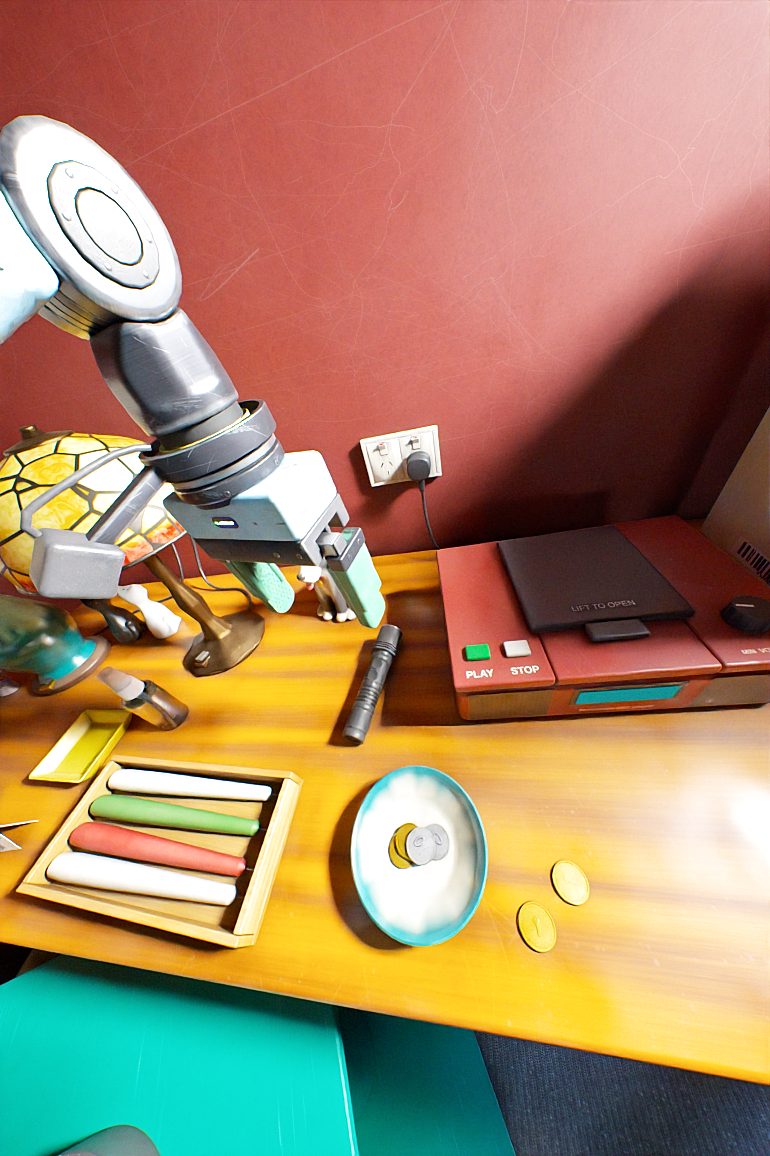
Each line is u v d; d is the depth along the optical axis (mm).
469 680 275
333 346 385
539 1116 548
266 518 160
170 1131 264
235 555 203
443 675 377
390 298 350
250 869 267
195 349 131
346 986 217
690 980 191
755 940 197
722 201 287
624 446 439
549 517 526
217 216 317
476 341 371
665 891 219
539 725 314
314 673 419
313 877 264
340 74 257
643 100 255
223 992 315
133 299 112
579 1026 187
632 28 235
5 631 428
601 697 275
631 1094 545
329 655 436
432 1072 592
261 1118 260
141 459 146
